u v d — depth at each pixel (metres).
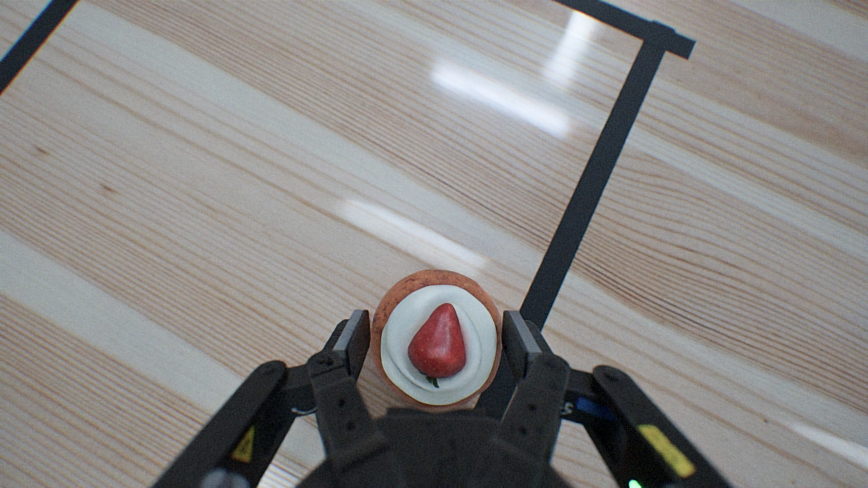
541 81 0.232
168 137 0.223
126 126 0.224
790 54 0.238
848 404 0.197
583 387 0.102
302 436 0.192
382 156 0.222
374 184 0.218
